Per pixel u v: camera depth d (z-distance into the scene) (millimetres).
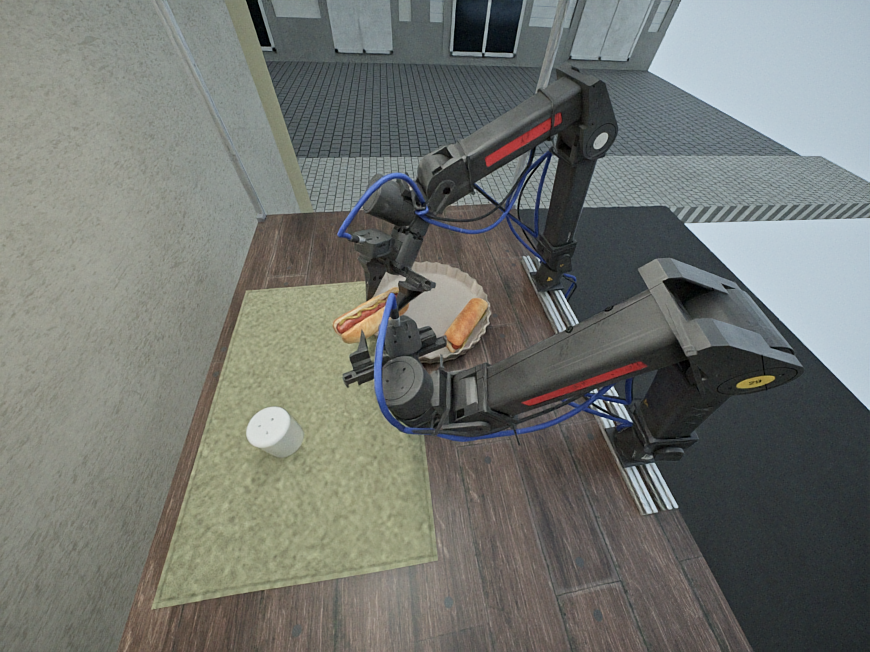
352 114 3832
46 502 519
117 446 653
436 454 538
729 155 3604
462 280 782
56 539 529
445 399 363
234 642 387
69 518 552
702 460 1359
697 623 417
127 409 683
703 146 3729
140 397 718
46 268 543
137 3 779
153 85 818
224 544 444
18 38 519
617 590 435
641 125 4058
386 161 2946
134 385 705
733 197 2833
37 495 507
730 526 1207
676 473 1321
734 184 2992
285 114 3743
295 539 452
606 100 406
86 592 570
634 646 401
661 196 2779
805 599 1077
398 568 440
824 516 1241
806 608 1062
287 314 706
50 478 527
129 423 685
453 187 449
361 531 461
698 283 230
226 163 1154
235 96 1251
